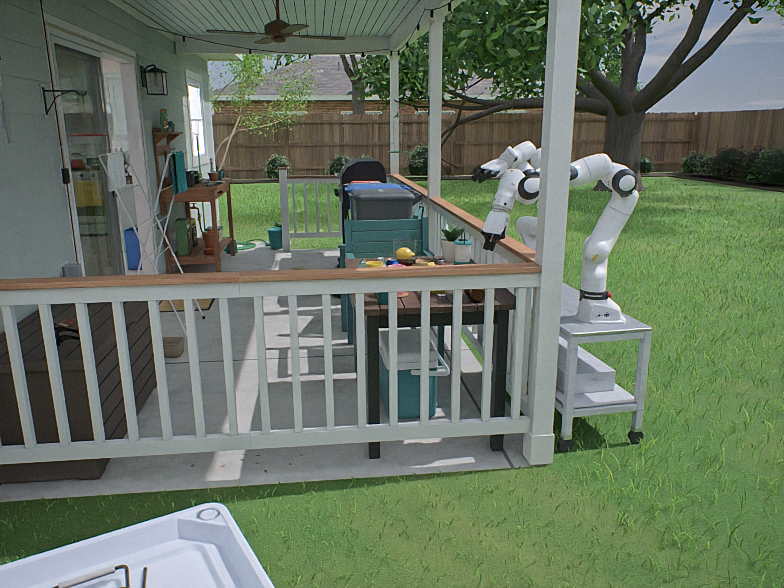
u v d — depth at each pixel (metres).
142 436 3.049
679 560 2.114
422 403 2.648
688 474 2.631
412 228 4.200
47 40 3.617
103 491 2.588
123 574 1.253
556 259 2.519
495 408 2.828
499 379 2.793
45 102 3.528
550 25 2.344
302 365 3.945
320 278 2.434
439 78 4.798
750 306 5.052
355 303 2.676
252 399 3.456
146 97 5.681
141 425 3.162
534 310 2.634
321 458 2.833
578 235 8.306
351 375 3.779
